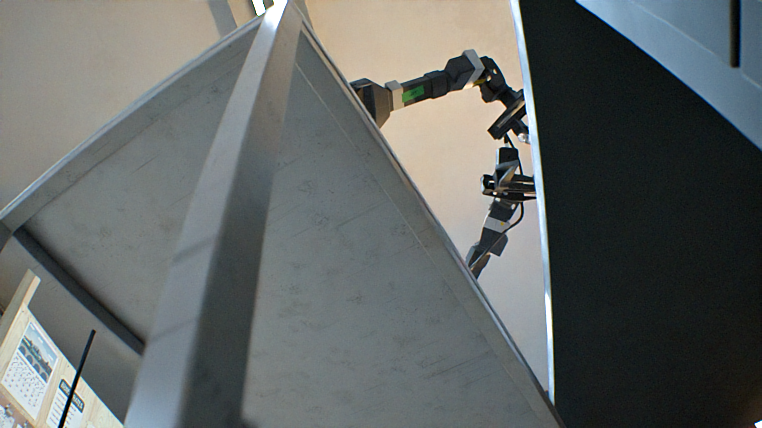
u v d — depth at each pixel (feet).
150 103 1.798
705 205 2.553
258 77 1.166
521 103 3.679
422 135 9.228
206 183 0.871
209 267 0.664
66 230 2.165
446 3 7.992
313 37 1.794
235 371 0.603
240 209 0.796
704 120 2.279
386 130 9.148
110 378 12.354
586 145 2.338
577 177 2.428
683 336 3.115
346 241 2.261
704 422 3.772
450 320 2.539
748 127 0.872
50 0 7.472
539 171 2.443
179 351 0.566
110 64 8.191
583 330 2.995
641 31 1.233
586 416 3.498
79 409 7.834
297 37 1.581
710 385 3.473
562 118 2.261
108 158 1.993
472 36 8.299
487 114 9.057
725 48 0.792
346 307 2.461
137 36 7.979
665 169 2.422
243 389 0.599
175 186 2.080
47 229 2.157
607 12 1.410
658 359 3.218
